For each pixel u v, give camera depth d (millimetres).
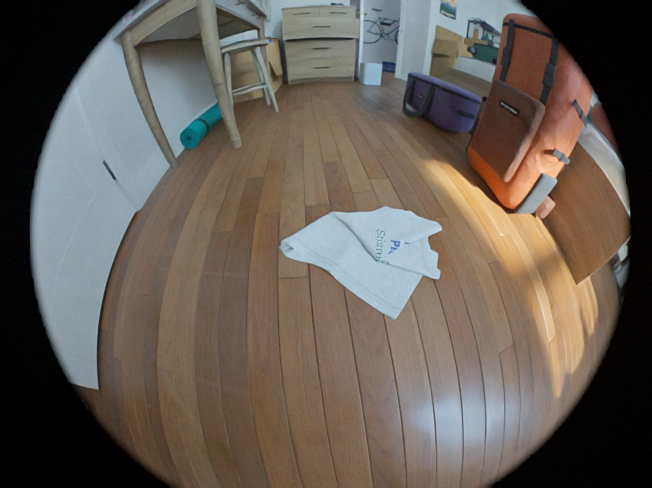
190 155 644
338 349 248
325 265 322
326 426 170
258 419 169
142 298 268
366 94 1130
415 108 860
